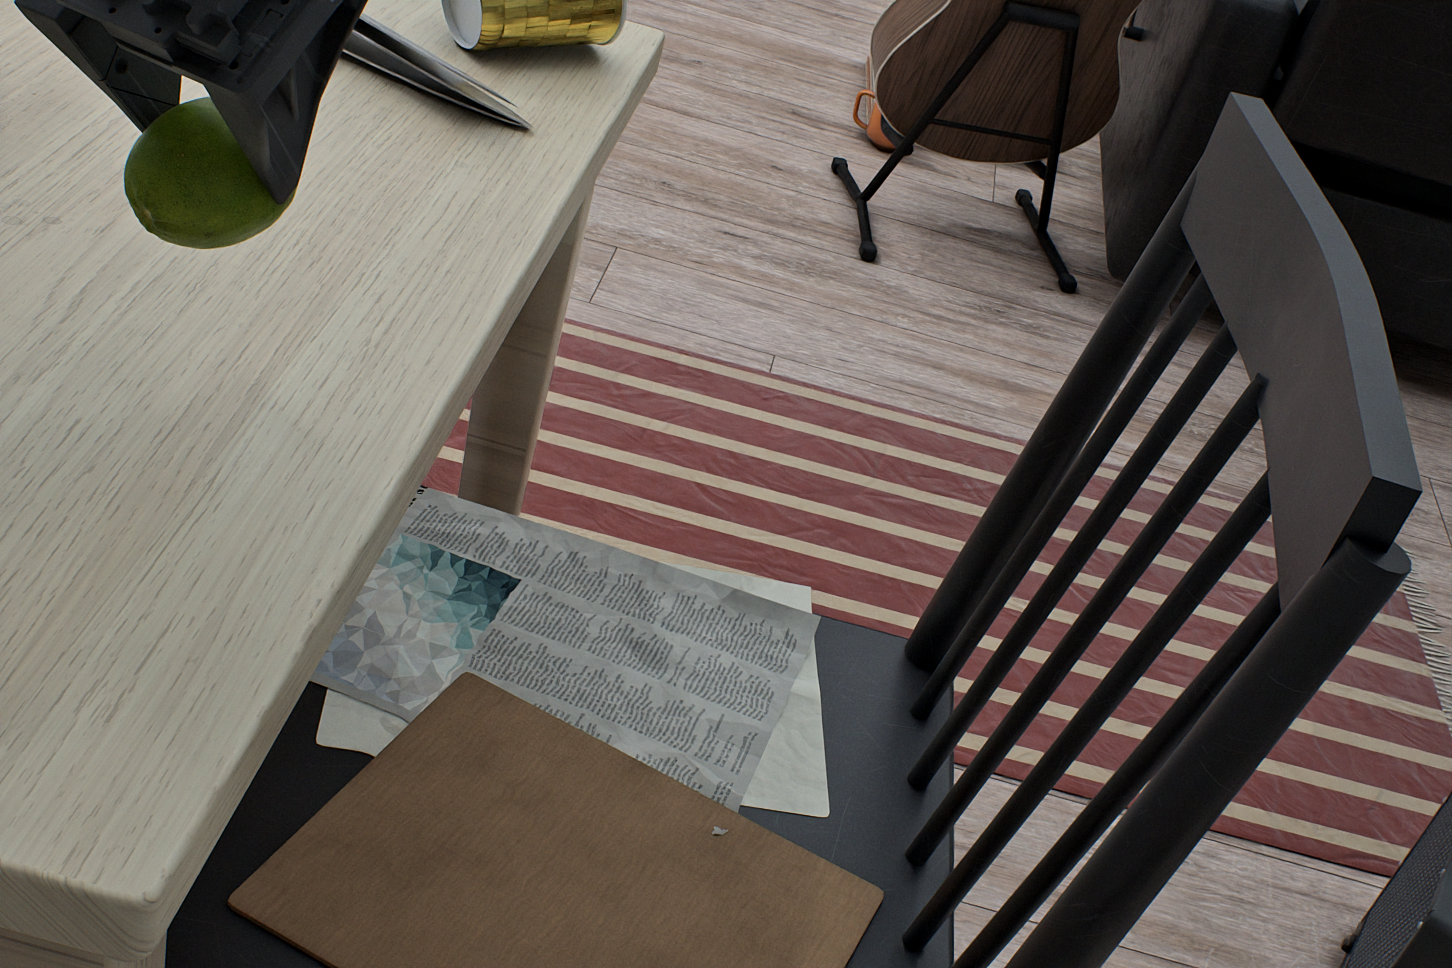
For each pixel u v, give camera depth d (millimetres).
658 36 1143
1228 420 793
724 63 3122
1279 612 682
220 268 783
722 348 2291
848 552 1973
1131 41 2943
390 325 777
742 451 2091
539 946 862
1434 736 1950
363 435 705
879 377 2327
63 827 511
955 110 2642
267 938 833
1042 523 990
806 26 3383
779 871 941
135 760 538
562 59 1073
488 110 978
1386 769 1880
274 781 913
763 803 985
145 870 506
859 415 2224
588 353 2191
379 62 990
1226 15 2326
